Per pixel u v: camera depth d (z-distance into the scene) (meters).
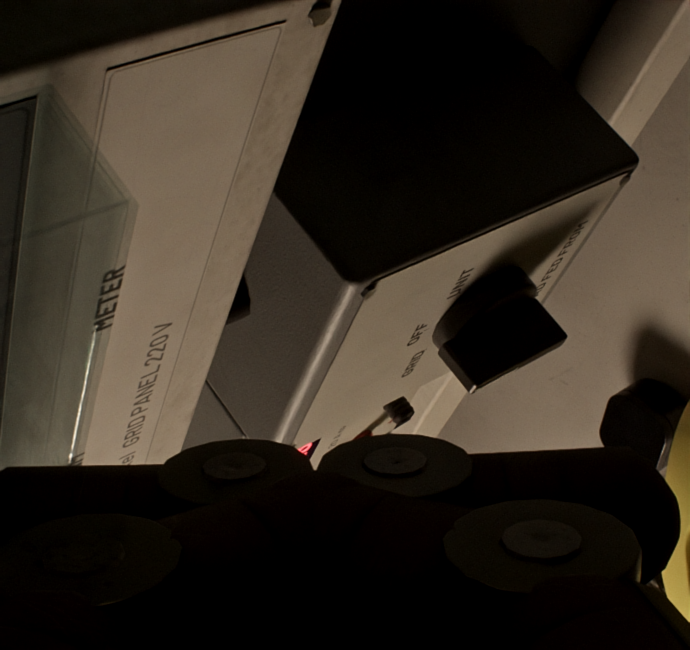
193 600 0.123
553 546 0.122
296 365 0.484
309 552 0.131
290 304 0.470
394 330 0.496
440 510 0.133
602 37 0.580
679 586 0.590
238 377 0.527
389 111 0.491
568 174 0.499
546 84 0.532
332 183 0.457
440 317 0.519
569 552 0.121
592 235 0.786
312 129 0.472
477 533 0.127
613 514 0.140
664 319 0.762
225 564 0.127
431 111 0.498
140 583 0.119
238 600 0.126
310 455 0.670
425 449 0.150
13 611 0.113
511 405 0.917
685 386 0.768
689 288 0.736
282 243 0.459
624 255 0.770
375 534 0.130
